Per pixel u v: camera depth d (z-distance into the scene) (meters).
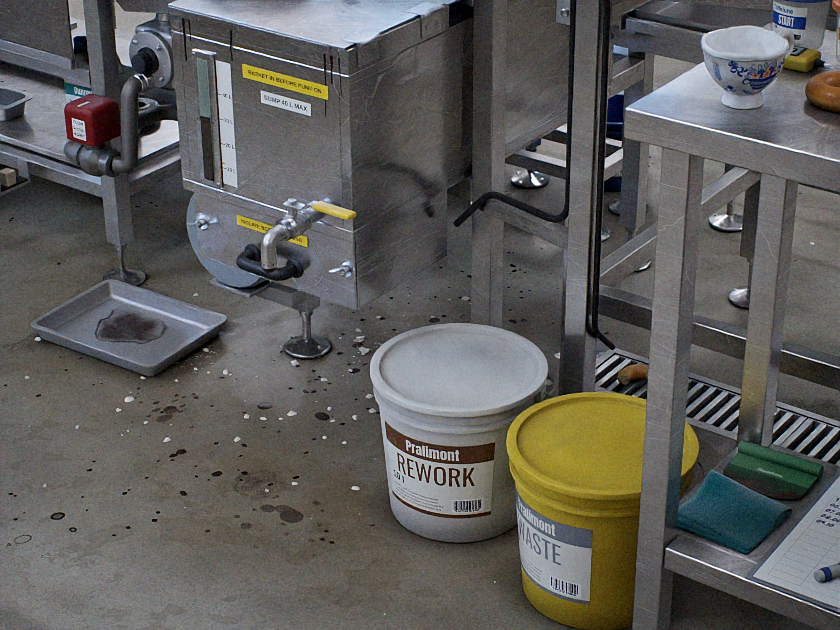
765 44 2.113
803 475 2.526
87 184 3.574
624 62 3.450
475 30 2.827
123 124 3.364
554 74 3.101
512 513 2.841
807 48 2.225
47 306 3.549
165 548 2.818
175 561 2.787
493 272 3.018
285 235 2.681
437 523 2.810
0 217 3.923
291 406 3.202
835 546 2.381
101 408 3.199
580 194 2.713
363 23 2.684
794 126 2.049
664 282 2.213
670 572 2.435
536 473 2.523
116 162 3.395
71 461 3.044
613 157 3.821
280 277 2.835
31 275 3.671
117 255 3.751
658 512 2.368
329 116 2.666
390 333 3.442
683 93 2.143
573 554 2.556
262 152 2.782
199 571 2.764
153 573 2.760
